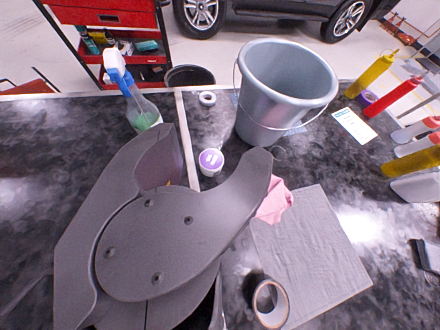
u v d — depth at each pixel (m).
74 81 1.606
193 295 0.060
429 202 0.530
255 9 2.196
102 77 1.473
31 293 0.316
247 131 0.504
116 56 0.270
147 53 1.383
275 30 2.922
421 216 0.550
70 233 0.058
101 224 0.062
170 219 0.066
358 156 0.638
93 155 0.468
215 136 0.571
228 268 0.389
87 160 0.458
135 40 1.445
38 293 0.318
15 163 0.424
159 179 0.118
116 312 0.054
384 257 0.462
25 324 0.296
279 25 3.056
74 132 0.492
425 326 0.397
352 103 0.807
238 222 0.068
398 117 1.354
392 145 0.703
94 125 0.515
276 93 0.317
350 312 0.386
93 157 0.465
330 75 0.394
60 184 0.417
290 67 0.483
